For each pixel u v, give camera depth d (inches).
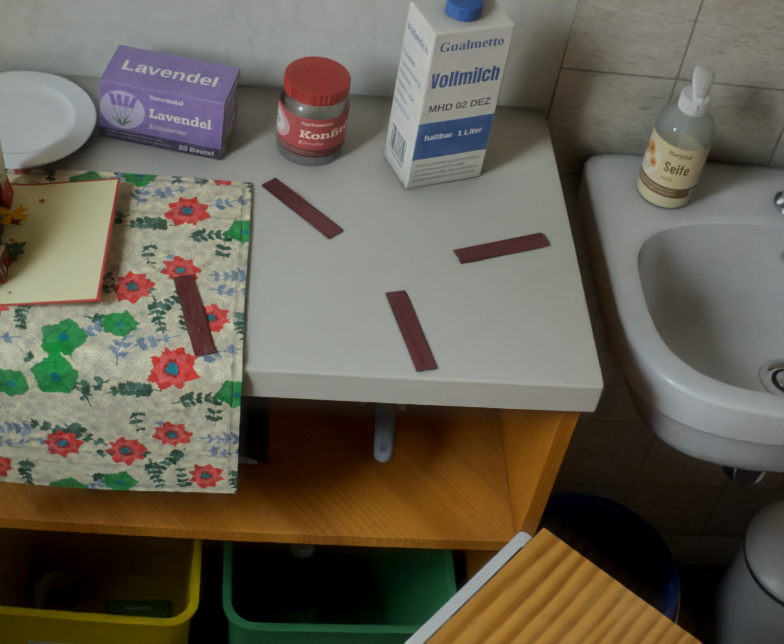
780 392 59.83
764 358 61.31
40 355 45.84
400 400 48.48
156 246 50.39
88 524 54.32
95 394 46.75
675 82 59.29
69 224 50.00
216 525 55.14
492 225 54.09
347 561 80.53
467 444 60.10
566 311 51.13
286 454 58.31
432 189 55.17
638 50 57.98
